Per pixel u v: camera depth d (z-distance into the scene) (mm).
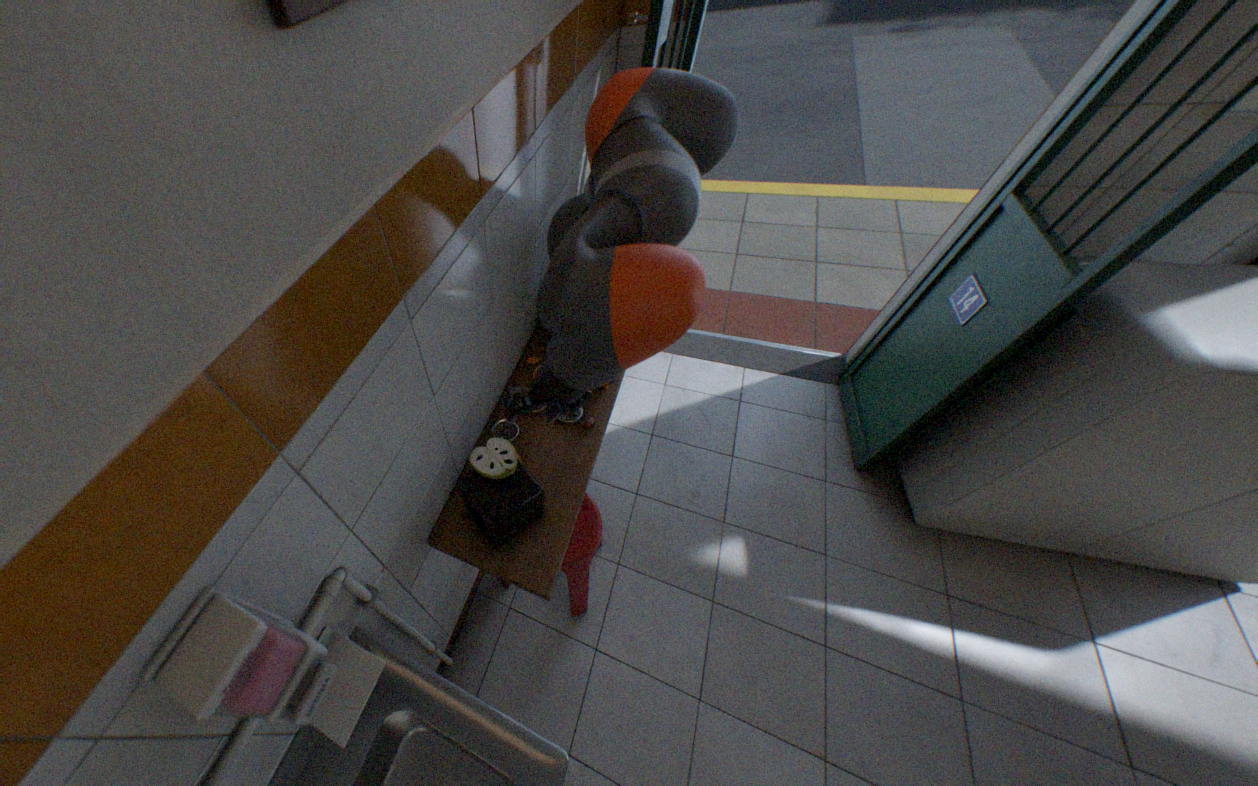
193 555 436
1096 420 1029
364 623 844
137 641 405
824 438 1811
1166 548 1270
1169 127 1046
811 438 1821
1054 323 1069
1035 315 1086
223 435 429
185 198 345
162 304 351
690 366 2168
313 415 543
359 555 751
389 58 505
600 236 527
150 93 305
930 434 1506
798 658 1378
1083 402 1061
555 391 610
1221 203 1096
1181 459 1040
